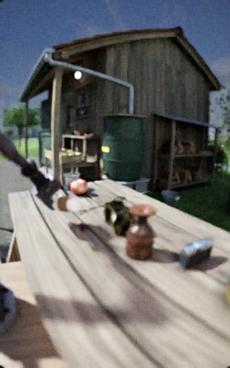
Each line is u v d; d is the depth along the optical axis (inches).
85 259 20.98
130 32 92.06
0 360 9.94
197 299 14.44
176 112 139.85
